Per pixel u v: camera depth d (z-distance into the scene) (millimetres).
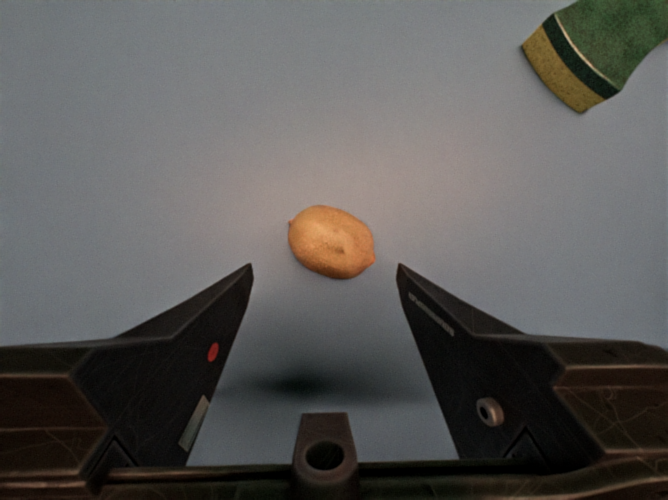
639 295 191
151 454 64
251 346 179
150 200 178
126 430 56
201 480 52
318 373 181
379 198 185
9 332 173
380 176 185
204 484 51
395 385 183
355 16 186
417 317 104
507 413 61
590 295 190
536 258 189
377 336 183
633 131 193
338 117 185
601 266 191
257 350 179
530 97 191
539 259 189
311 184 183
